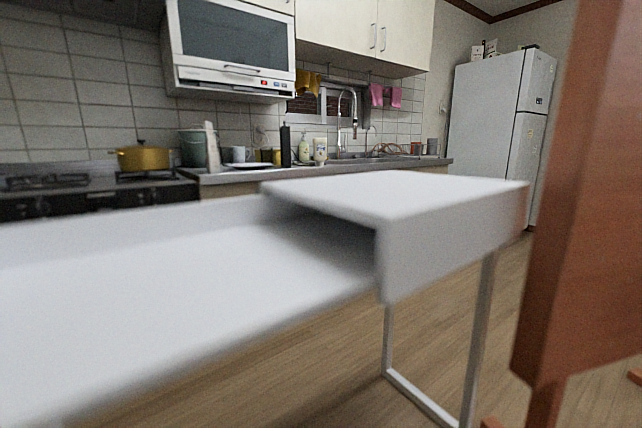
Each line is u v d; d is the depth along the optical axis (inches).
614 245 24.05
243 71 51.03
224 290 14.60
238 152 60.08
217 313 12.61
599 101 19.57
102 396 8.80
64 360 9.92
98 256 19.24
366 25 65.29
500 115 96.99
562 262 22.62
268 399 41.45
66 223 18.41
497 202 22.18
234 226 25.41
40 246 17.86
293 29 55.16
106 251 20.00
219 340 10.89
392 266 15.33
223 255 19.23
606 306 25.86
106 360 9.90
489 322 58.79
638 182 22.97
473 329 31.53
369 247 20.49
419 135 105.22
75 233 18.78
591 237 22.97
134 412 39.60
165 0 40.55
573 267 23.24
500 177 99.85
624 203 23.10
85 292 14.52
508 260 89.67
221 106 61.47
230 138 63.95
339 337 54.61
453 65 109.50
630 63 19.70
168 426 37.59
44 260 18.11
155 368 9.61
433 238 17.36
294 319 12.95
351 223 26.72
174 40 43.92
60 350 10.41
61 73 45.80
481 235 21.56
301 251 19.83
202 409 39.97
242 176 43.97
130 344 10.69
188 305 13.26
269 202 27.07
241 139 65.49
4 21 41.25
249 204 25.87
